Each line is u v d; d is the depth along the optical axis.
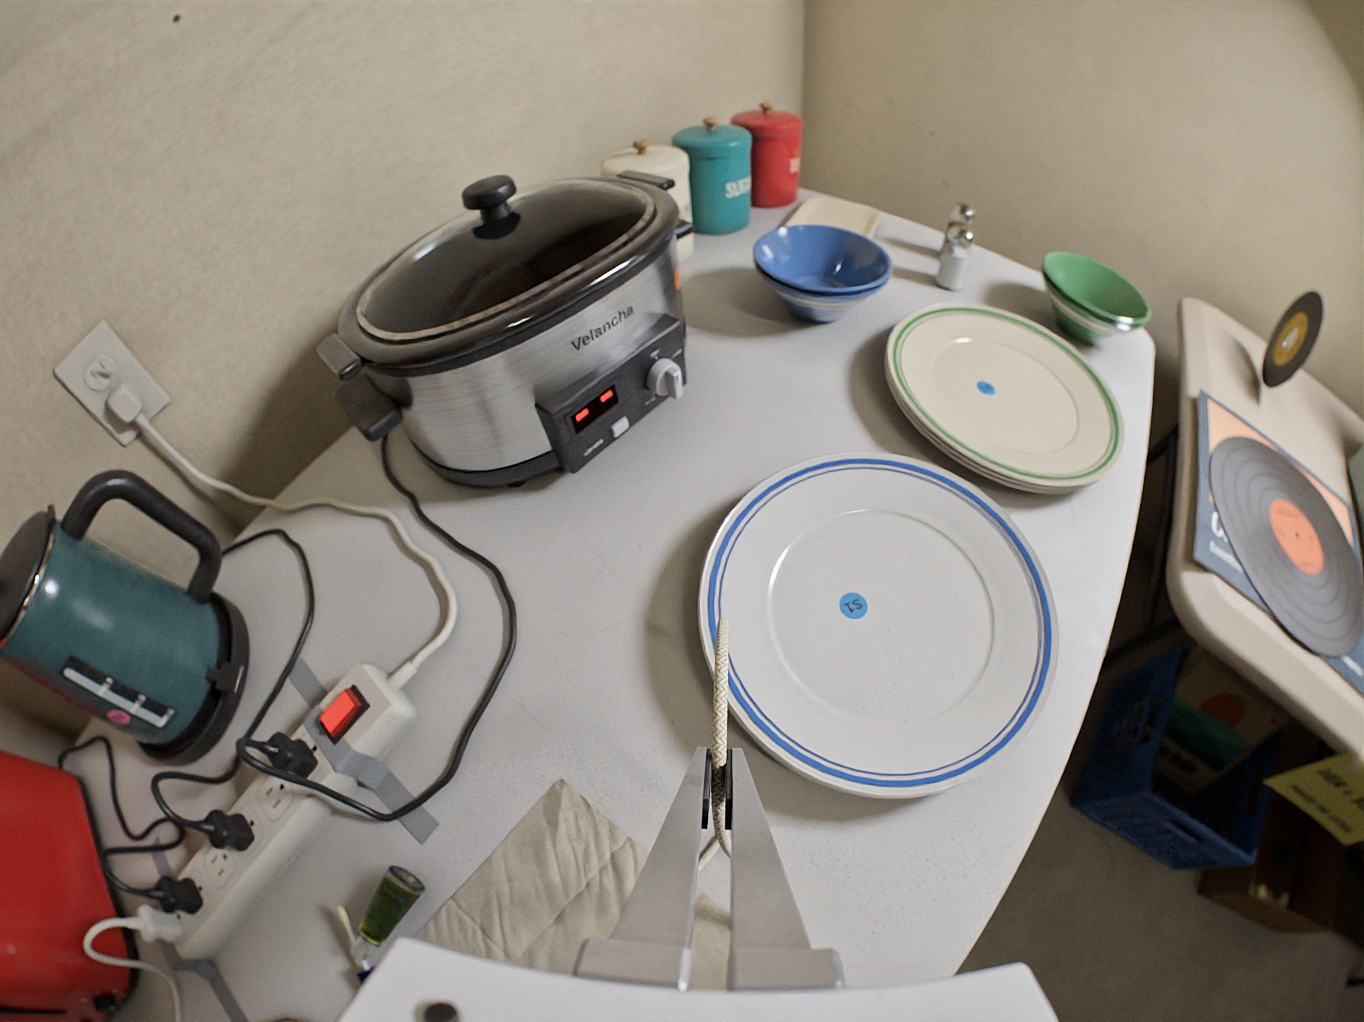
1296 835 0.639
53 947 0.135
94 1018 0.145
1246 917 0.583
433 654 0.374
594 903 0.275
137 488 0.272
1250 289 0.550
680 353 0.442
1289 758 0.754
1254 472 0.395
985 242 0.906
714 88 0.716
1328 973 0.382
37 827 0.197
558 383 0.375
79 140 0.167
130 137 0.206
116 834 0.276
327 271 0.450
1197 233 0.570
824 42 0.765
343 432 0.574
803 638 0.346
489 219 0.348
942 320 0.507
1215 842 0.559
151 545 0.406
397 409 0.352
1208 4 0.273
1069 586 0.361
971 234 0.513
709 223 0.661
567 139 0.587
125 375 0.311
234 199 0.323
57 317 0.229
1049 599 0.326
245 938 0.246
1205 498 0.386
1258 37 0.250
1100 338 0.491
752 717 0.305
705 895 0.275
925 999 0.059
